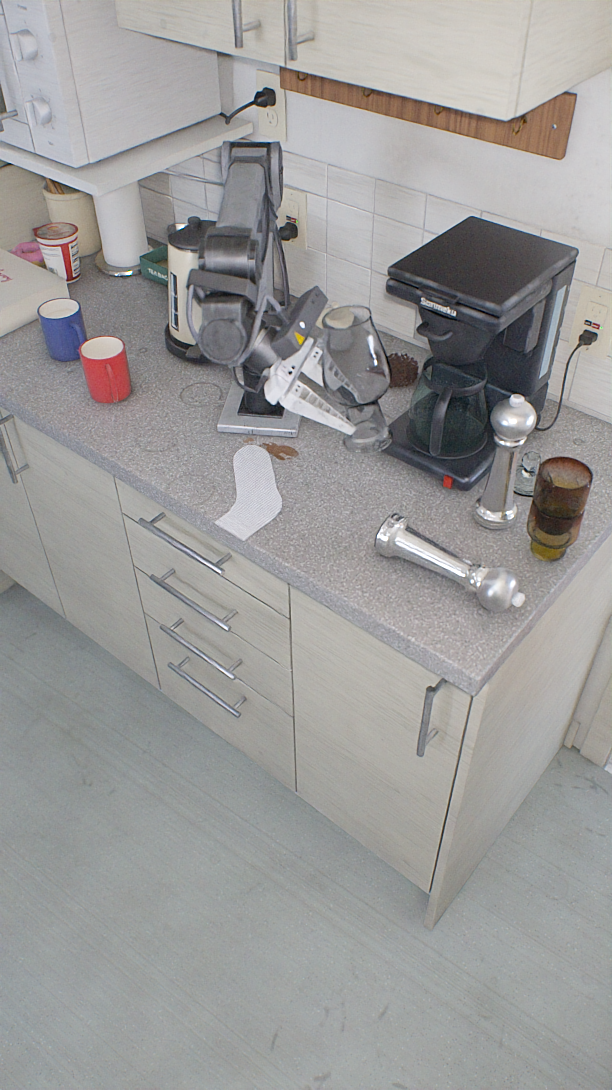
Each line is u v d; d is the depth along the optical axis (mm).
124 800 1973
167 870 1853
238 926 1766
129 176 1464
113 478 1549
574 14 991
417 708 1304
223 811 1950
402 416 1441
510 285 1162
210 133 1587
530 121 1271
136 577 1736
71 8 1301
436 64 999
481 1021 1633
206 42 1201
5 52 1385
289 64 1132
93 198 1815
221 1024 1634
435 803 1435
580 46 1037
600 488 1357
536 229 1376
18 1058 1597
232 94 1637
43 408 1531
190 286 1024
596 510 1320
